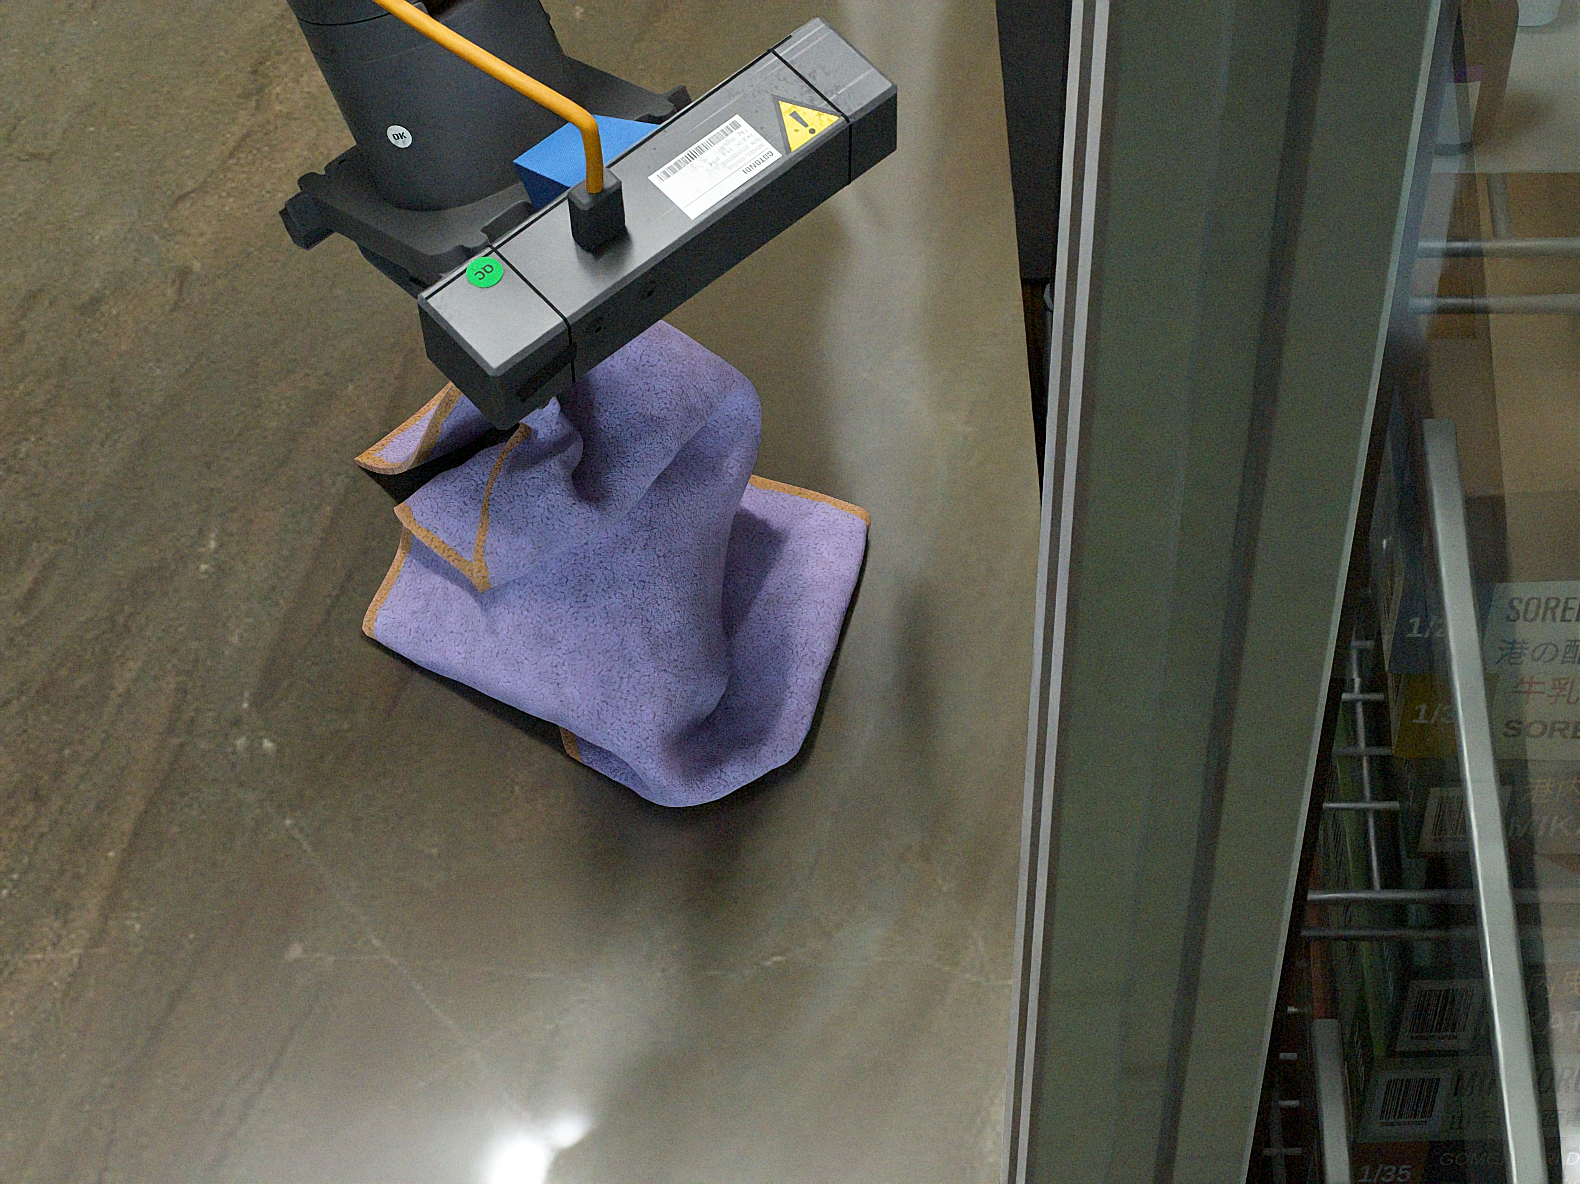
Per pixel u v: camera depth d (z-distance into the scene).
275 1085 1.053
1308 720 0.596
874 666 1.132
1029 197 2.217
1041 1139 0.698
